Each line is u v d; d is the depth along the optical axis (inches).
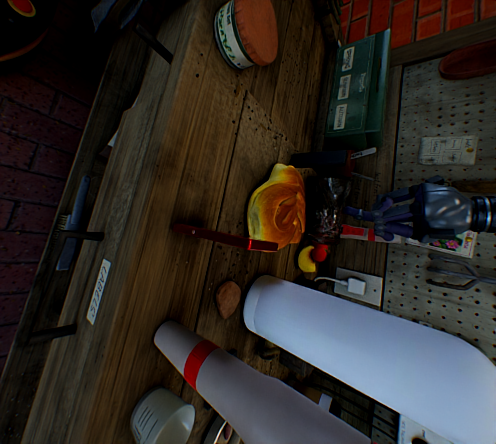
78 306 8.66
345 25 31.38
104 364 5.86
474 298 16.57
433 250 18.64
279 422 4.11
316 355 8.60
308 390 16.31
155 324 7.07
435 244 18.62
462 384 6.20
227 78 9.10
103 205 9.68
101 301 7.61
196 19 7.60
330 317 8.82
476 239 17.26
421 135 21.20
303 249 16.90
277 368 15.87
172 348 6.33
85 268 9.17
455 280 17.41
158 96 8.95
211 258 9.13
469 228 12.58
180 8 11.76
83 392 6.02
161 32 12.65
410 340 7.37
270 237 10.22
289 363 15.41
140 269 6.51
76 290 9.18
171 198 7.23
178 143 7.31
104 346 5.94
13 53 21.14
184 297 8.01
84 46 30.08
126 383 6.40
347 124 20.26
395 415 17.59
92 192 25.79
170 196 7.20
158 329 7.06
